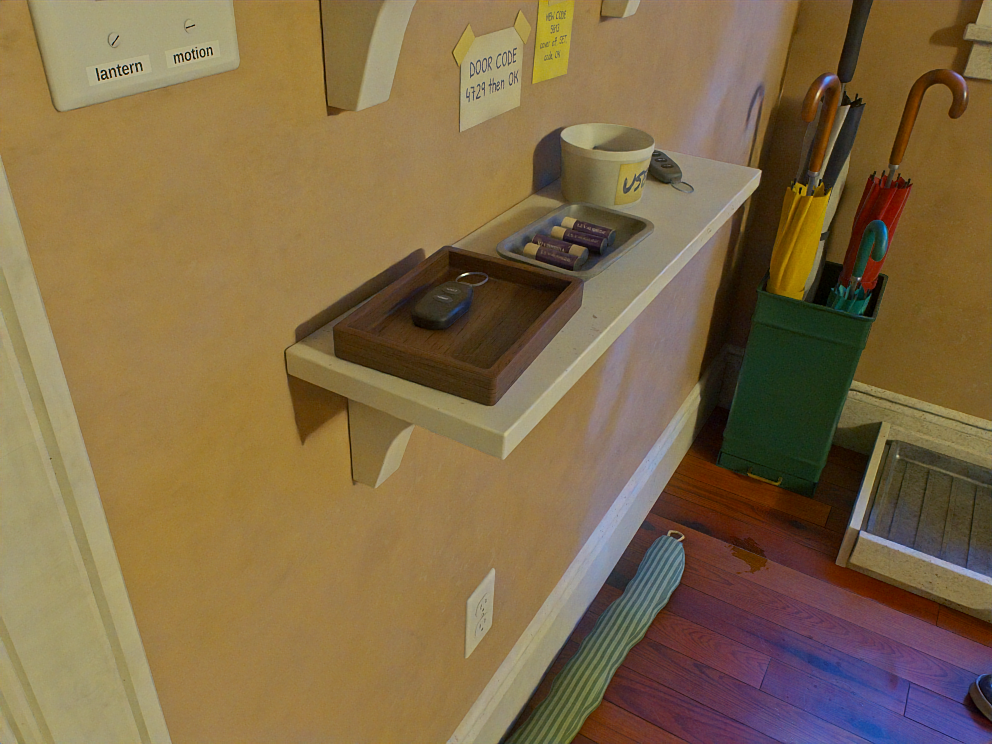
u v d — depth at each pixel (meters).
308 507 0.667
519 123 0.780
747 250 1.987
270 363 0.570
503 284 0.657
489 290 0.647
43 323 0.385
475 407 0.527
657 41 1.031
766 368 1.809
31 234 0.389
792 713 1.428
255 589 0.638
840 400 1.760
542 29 0.760
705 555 1.740
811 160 1.587
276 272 0.547
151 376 0.480
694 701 1.441
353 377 0.553
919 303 1.838
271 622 0.672
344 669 0.812
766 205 1.914
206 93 0.452
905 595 1.666
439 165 0.680
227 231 0.497
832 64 1.710
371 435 0.671
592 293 0.667
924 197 1.735
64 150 0.390
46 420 0.405
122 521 0.495
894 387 1.955
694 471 1.973
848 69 1.611
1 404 0.384
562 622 1.460
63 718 0.482
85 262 0.419
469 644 1.098
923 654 1.544
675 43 1.092
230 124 0.474
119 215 0.428
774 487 1.934
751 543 1.775
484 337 0.586
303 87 0.516
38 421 0.405
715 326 1.946
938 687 1.484
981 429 1.887
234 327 0.528
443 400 0.532
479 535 1.021
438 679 1.051
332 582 0.739
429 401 0.531
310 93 0.523
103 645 0.486
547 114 0.825
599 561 1.567
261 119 0.493
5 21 0.349
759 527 1.818
